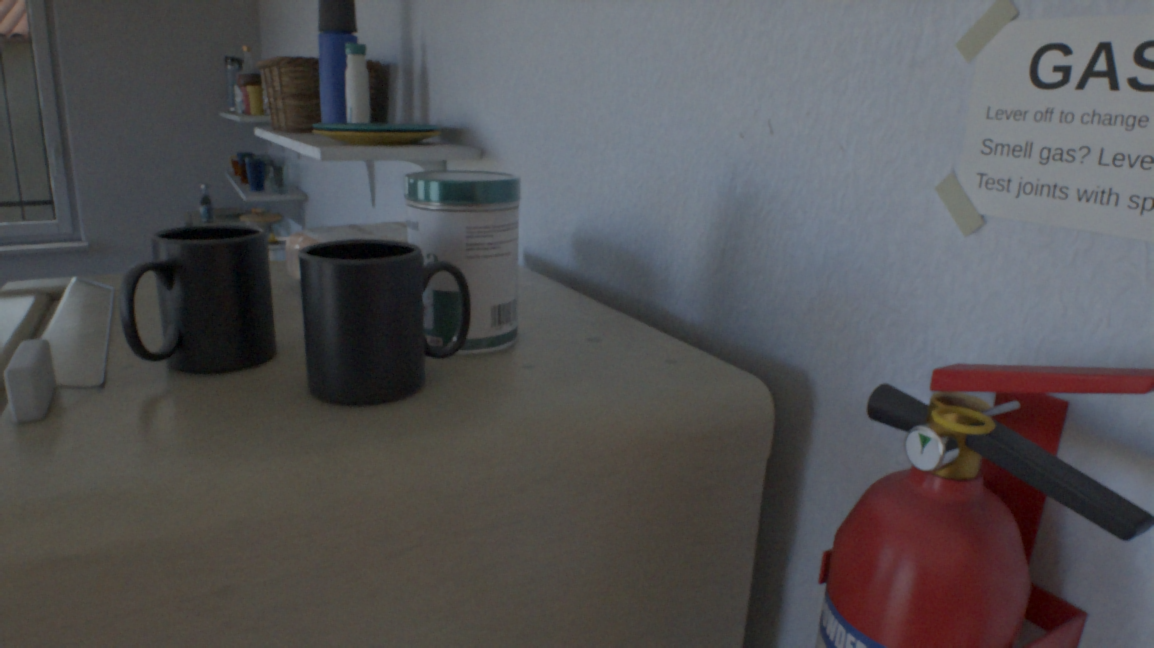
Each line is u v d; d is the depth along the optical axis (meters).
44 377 0.465
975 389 0.381
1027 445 0.373
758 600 0.690
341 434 0.451
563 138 0.933
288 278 0.840
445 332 0.597
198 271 0.517
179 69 3.449
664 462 0.524
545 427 0.484
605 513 0.511
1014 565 0.388
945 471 0.399
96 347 0.588
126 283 0.491
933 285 0.494
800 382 0.614
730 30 0.642
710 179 0.689
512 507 0.472
